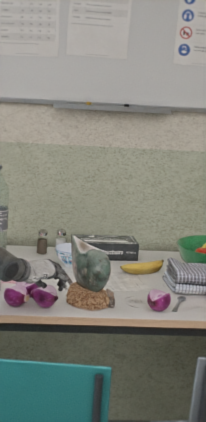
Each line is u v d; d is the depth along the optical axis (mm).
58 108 3787
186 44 3763
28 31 3699
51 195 3857
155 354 4037
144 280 3551
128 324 3175
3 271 2937
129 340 4014
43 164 3828
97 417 2654
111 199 3882
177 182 3891
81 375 2632
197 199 3914
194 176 3892
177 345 4038
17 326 3187
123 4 3710
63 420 2681
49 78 3744
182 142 3859
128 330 3227
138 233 3921
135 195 3887
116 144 3837
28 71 3731
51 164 3830
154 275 3614
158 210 3909
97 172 3854
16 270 2962
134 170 3865
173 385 4073
